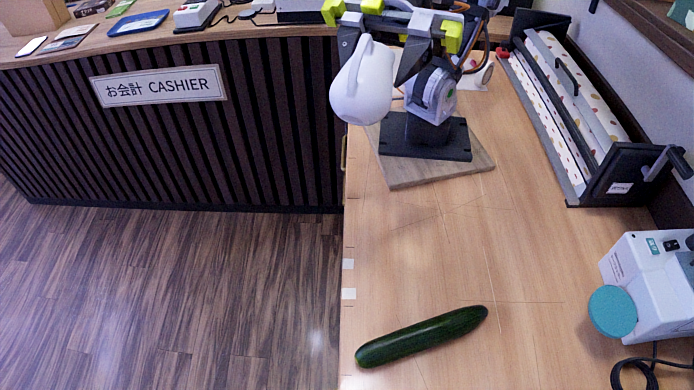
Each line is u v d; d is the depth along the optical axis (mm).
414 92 615
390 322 499
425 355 466
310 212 1677
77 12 1211
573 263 550
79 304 1344
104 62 1059
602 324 408
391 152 689
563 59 774
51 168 1465
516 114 808
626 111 687
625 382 412
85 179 1521
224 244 1576
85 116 1225
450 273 548
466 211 626
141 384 1149
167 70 1089
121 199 1617
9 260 1465
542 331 478
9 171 1476
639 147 505
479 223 609
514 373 441
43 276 1419
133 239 1583
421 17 373
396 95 848
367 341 481
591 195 597
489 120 791
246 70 1120
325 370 1227
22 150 1378
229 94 1171
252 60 1076
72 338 1238
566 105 717
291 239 1595
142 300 1382
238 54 1059
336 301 1405
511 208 629
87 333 1260
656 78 595
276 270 1495
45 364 1152
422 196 649
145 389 1138
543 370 440
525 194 650
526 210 625
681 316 370
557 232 592
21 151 1372
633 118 671
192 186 1530
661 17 420
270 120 1255
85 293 1382
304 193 1573
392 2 385
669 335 419
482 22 565
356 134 758
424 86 596
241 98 1184
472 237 590
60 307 1324
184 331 1306
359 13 397
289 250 1558
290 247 1568
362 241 588
